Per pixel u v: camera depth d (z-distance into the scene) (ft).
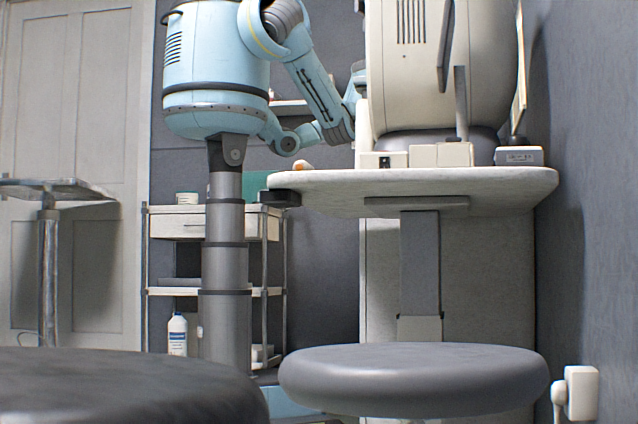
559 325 5.558
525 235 7.309
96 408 1.060
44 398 1.099
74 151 12.887
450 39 5.294
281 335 11.816
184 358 1.710
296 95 12.066
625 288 3.299
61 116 12.986
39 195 11.975
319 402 2.746
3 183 10.227
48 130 13.061
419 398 2.569
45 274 11.137
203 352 7.301
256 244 11.995
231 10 7.211
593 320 4.117
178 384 1.300
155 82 12.509
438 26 5.751
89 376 1.335
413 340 5.596
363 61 8.595
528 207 6.216
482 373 2.624
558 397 4.021
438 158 5.078
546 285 6.423
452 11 5.085
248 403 1.311
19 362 1.456
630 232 3.199
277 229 11.565
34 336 12.767
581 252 4.553
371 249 7.561
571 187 4.937
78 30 13.065
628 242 3.241
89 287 12.693
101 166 12.820
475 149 5.790
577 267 4.713
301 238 11.877
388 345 3.381
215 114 7.122
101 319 12.612
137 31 12.851
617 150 3.442
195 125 7.209
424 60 5.752
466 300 7.361
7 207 13.045
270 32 6.980
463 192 5.053
